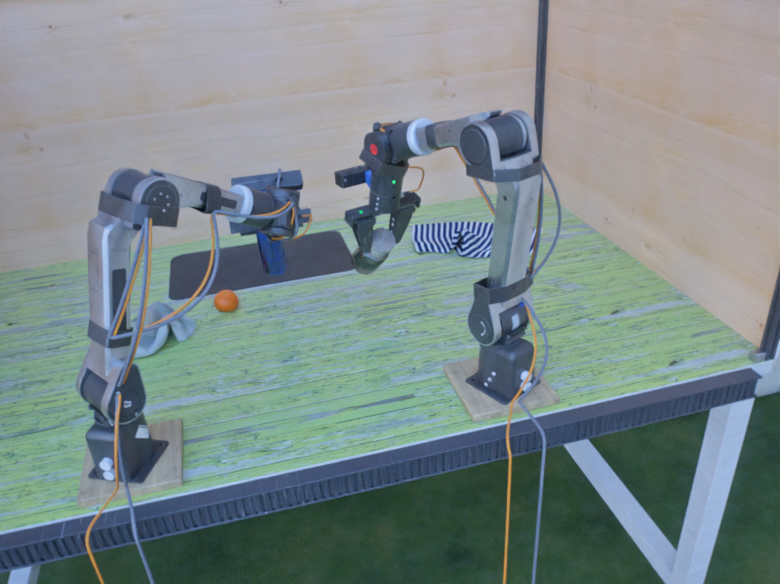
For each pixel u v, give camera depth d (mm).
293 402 1126
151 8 1479
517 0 1669
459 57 1701
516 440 1029
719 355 1160
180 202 896
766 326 1117
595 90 1538
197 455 1025
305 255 1629
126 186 876
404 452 1006
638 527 1589
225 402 1138
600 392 1094
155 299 1484
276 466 993
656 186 1380
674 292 1360
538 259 1531
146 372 1233
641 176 1425
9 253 1650
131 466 953
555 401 1070
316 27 1583
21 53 1455
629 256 1514
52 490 976
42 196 1607
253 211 1016
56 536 902
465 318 1326
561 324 1283
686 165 1275
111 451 934
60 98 1517
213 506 943
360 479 987
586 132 1611
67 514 933
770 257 1107
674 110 1280
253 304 1434
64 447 1060
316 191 1774
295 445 1031
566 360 1179
